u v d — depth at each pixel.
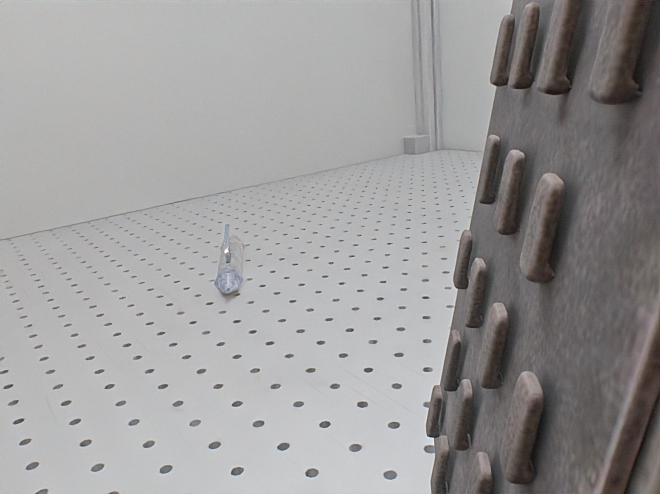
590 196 0.096
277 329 0.391
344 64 1.009
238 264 0.486
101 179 0.793
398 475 0.239
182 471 0.255
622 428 0.077
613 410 0.079
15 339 0.416
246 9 0.875
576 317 0.095
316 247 0.571
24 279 0.558
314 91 0.981
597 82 0.085
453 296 0.418
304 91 0.969
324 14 0.963
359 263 0.510
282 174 0.975
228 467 0.254
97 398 0.323
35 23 0.707
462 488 0.167
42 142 0.739
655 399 0.075
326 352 0.352
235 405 0.308
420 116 1.131
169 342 0.387
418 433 0.265
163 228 0.712
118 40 0.771
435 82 1.107
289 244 0.590
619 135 0.087
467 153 1.071
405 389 0.303
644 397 0.075
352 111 1.041
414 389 0.302
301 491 0.235
